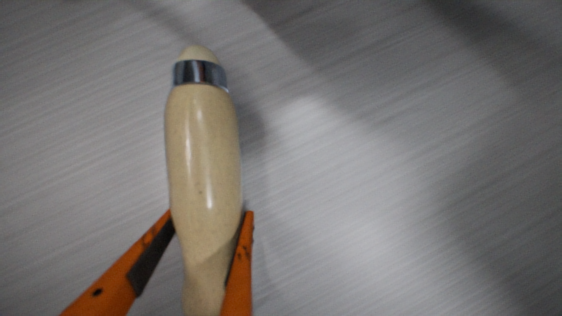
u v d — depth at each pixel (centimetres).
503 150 12.7
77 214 11.3
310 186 12.0
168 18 12.1
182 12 12.1
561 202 12.7
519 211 12.6
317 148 12.1
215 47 12.1
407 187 12.3
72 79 11.7
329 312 11.7
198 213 8.5
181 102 8.5
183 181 8.5
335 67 12.4
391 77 12.6
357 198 12.1
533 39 13.2
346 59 12.5
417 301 12.0
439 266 12.2
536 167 12.8
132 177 11.6
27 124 11.4
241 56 12.2
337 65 12.4
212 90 9.0
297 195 12.0
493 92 12.8
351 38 12.6
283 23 12.4
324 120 12.2
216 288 8.8
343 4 12.6
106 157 11.5
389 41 12.7
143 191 11.6
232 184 9.3
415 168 12.4
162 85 11.9
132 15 12.0
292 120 12.2
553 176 12.8
